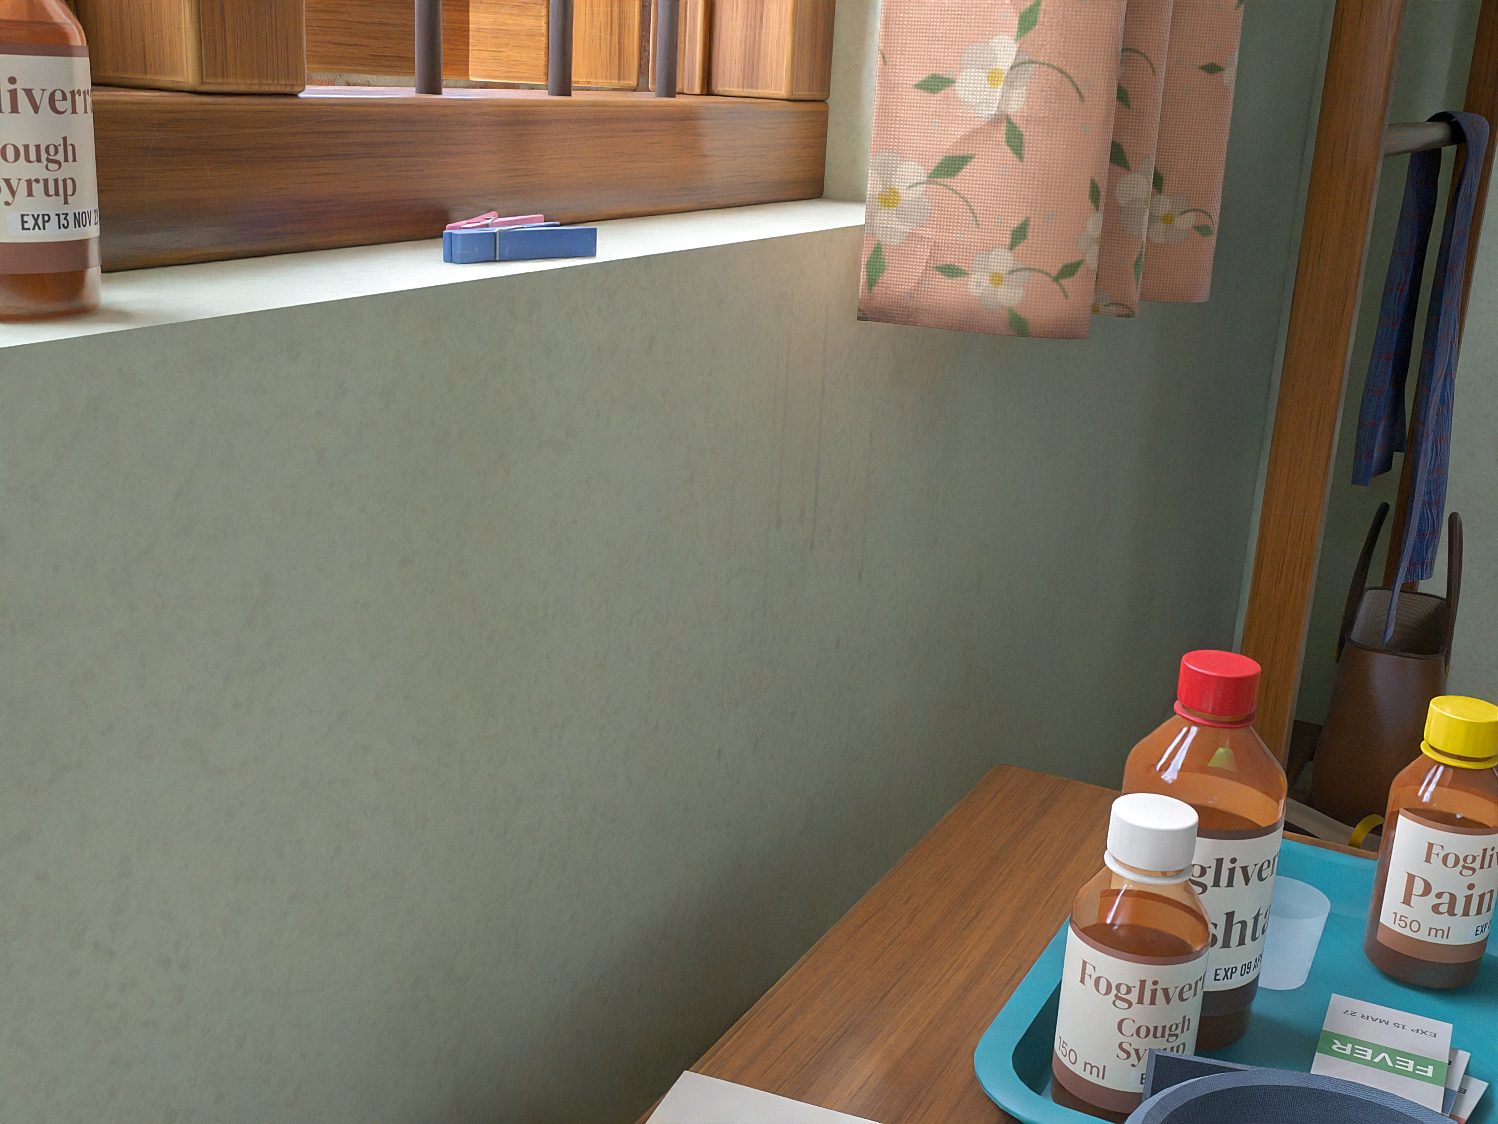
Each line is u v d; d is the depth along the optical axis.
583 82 1.006
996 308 0.779
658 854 0.824
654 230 0.815
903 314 0.800
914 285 0.795
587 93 0.927
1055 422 1.304
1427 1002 0.694
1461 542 1.892
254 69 0.615
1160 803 0.578
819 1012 0.666
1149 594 1.721
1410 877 0.691
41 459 0.451
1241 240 1.813
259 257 0.637
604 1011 0.803
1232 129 1.675
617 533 0.732
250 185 0.623
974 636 1.218
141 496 0.485
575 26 0.996
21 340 0.444
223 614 0.523
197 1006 0.545
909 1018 0.665
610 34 0.999
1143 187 0.834
